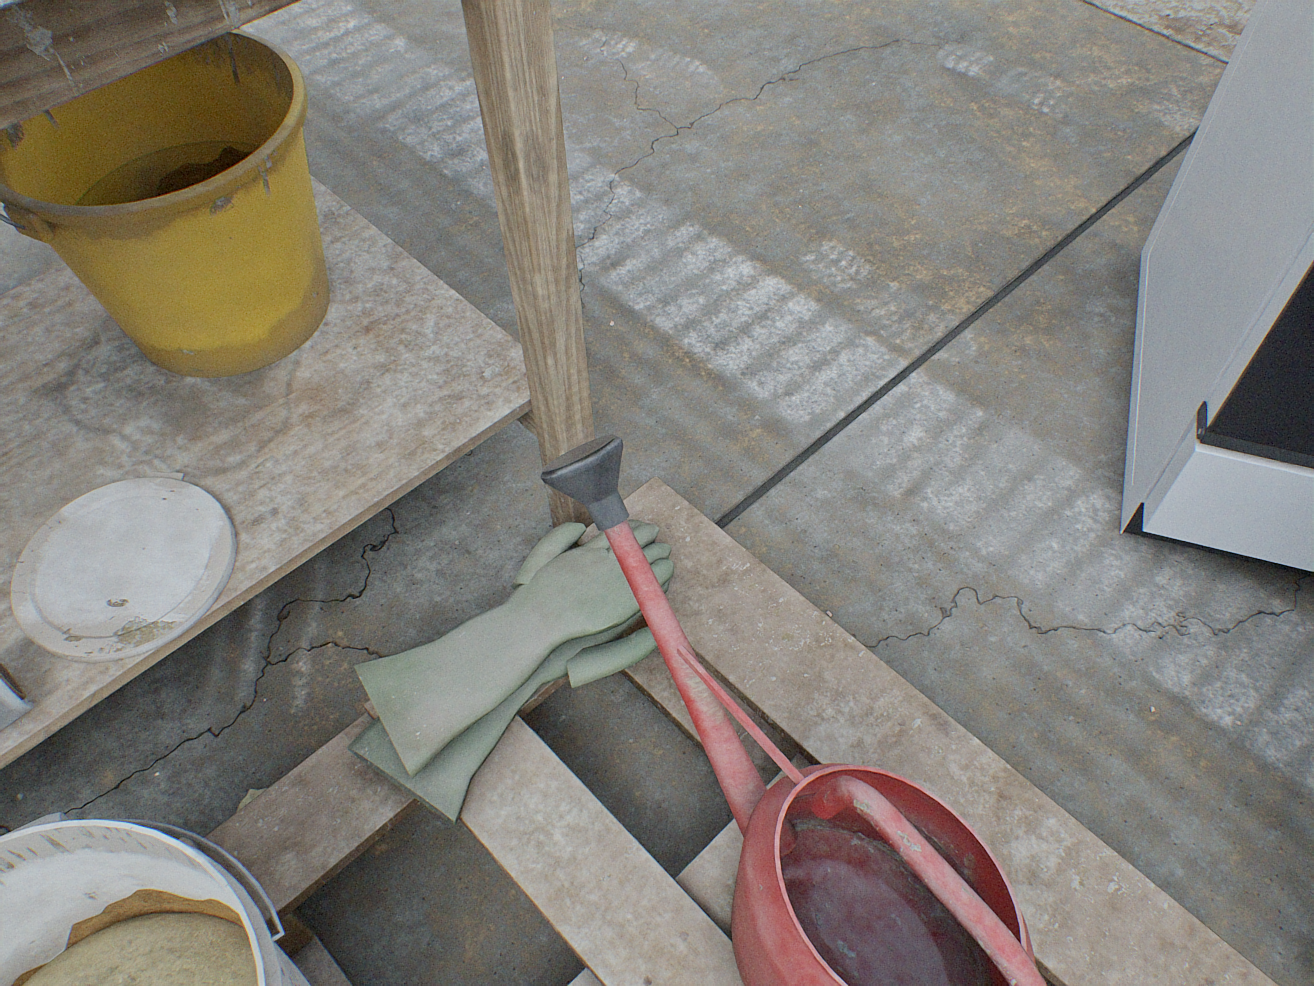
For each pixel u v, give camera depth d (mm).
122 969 717
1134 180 1636
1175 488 1086
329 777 933
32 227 857
